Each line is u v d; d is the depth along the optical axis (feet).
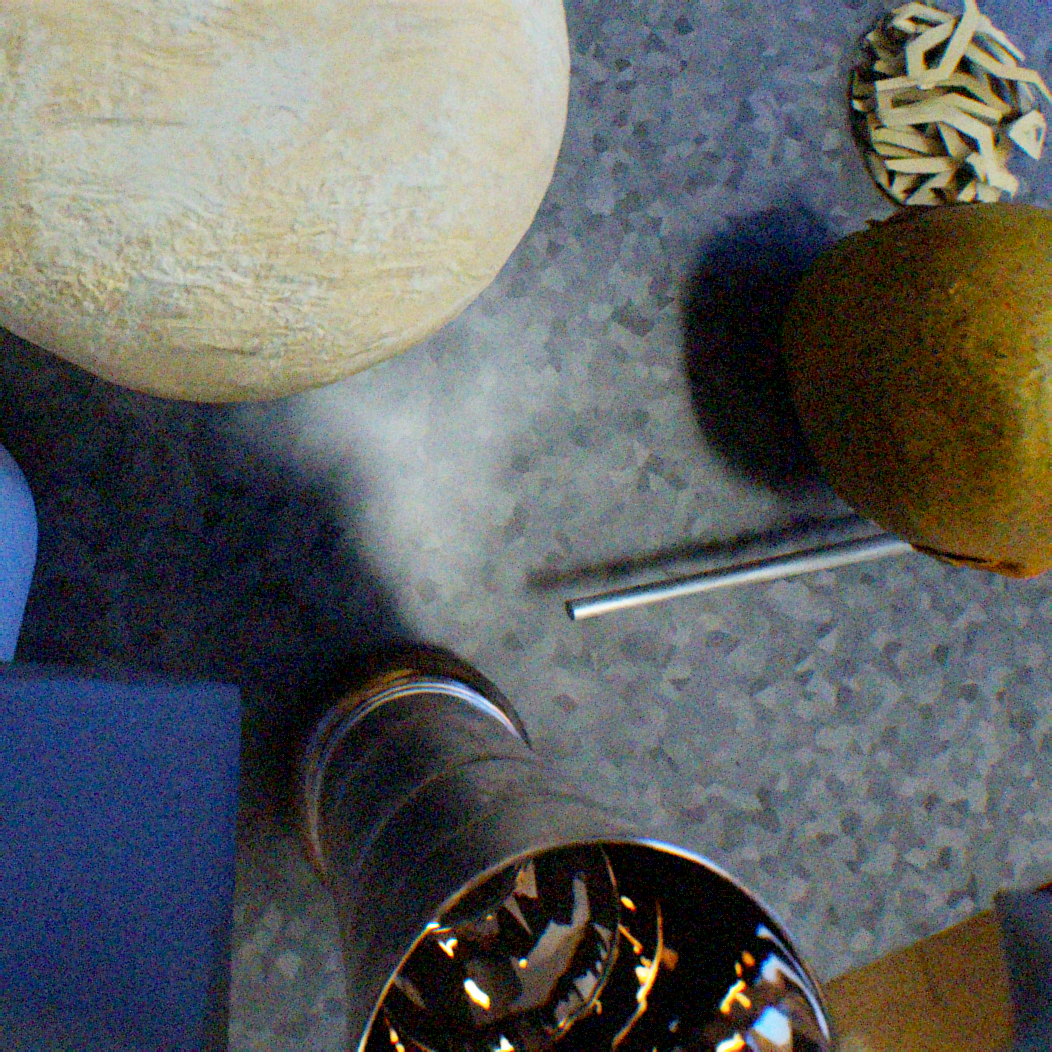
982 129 0.472
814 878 0.469
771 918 0.266
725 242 0.493
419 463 0.464
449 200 0.323
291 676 0.448
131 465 0.448
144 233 0.304
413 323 0.352
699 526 0.478
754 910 0.272
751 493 0.483
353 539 0.457
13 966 0.193
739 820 0.467
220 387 0.352
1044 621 0.495
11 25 0.297
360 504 0.459
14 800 0.199
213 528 0.450
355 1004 0.267
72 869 0.210
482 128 0.321
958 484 0.365
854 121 0.508
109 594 0.441
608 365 0.480
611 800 0.460
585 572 0.469
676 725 0.467
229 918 0.296
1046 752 0.489
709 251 0.492
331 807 0.382
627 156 0.491
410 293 0.336
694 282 0.489
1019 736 0.488
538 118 0.340
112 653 0.439
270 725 0.445
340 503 0.458
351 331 0.337
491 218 0.338
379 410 0.464
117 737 0.226
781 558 0.448
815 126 0.505
